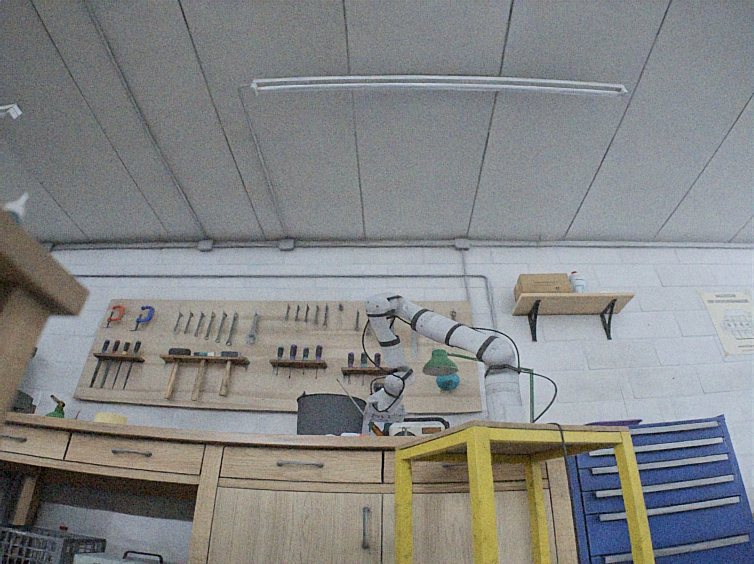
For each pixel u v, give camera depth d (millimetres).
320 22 1578
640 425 1570
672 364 2240
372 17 1562
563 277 2366
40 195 2413
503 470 1362
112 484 1801
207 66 1736
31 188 2355
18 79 1699
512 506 1284
